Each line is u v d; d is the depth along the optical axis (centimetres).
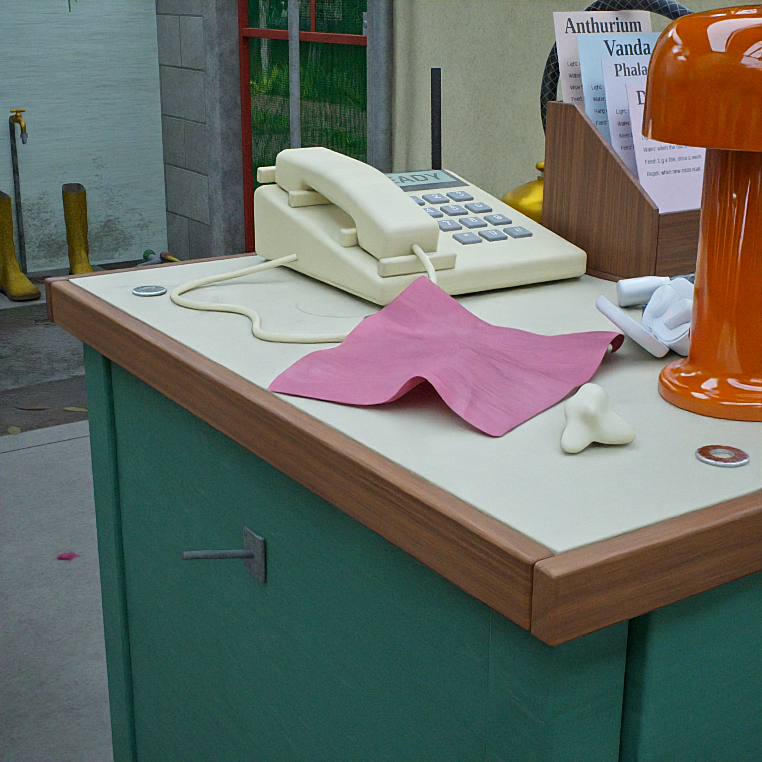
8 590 236.9
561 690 52.8
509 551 50.0
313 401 67.3
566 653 52.3
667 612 54.0
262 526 75.3
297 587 72.6
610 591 49.8
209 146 465.1
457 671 59.4
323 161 93.5
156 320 83.4
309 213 94.5
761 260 63.2
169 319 83.7
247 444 69.2
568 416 60.7
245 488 76.4
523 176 322.5
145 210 516.9
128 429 92.2
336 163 93.1
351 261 87.7
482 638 57.1
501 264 90.0
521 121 319.5
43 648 216.3
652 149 93.0
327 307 86.9
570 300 89.1
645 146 92.6
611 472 57.7
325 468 62.0
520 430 63.1
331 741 72.2
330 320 83.6
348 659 68.7
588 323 83.0
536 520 52.5
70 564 247.5
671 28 61.9
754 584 57.0
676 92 60.5
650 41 99.3
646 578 50.8
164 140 511.1
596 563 48.9
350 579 66.9
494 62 324.7
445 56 342.0
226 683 84.3
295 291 91.4
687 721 56.9
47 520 267.8
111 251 513.3
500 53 322.0
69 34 480.4
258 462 74.2
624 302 86.1
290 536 72.2
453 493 55.4
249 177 463.1
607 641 53.6
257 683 79.9
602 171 93.5
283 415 65.3
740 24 58.4
